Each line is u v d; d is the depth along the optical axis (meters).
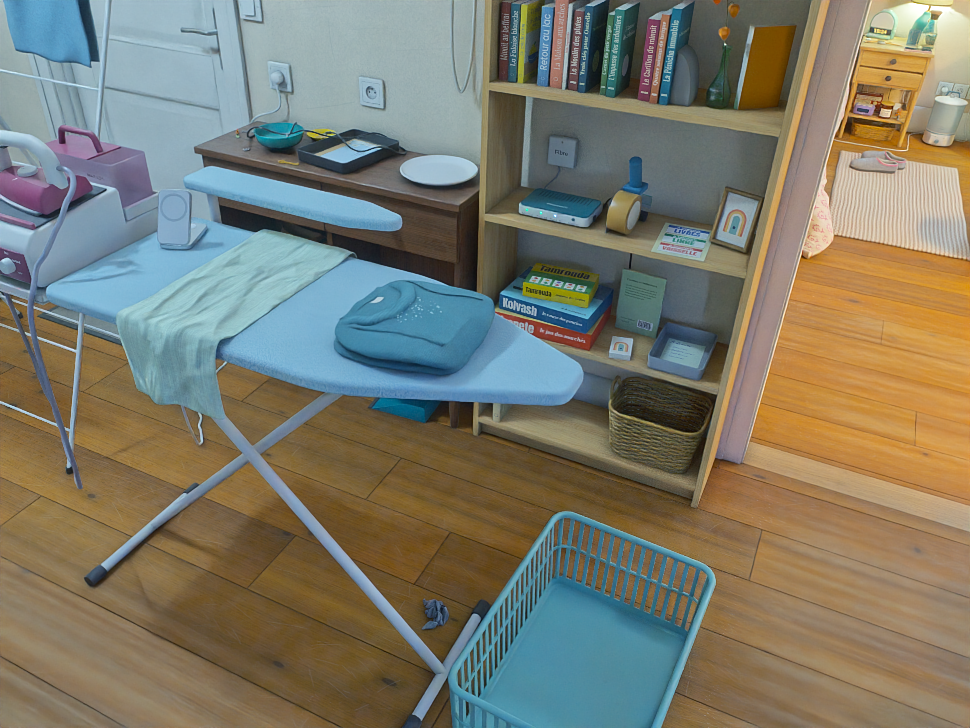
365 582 1.760
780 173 1.778
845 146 5.076
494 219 2.117
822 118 1.885
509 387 1.239
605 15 1.863
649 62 1.790
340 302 1.443
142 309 1.389
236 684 1.792
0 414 2.567
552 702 1.774
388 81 2.355
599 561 1.952
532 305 2.219
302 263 1.558
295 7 2.367
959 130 5.241
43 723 1.702
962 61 5.060
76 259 1.553
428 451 2.479
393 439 2.522
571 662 1.861
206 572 2.055
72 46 2.168
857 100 5.240
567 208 2.088
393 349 1.248
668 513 2.285
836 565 2.140
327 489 2.324
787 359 2.980
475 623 1.921
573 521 1.934
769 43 1.734
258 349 1.307
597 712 1.758
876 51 4.877
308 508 2.258
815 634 1.953
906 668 1.880
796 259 2.089
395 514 2.249
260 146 2.407
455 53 2.219
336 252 1.587
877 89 5.343
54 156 1.471
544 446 2.484
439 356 1.236
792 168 1.965
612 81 1.834
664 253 1.955
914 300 3.394
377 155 2.318
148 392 1.433
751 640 1.932
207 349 1.307
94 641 1.874
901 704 1.801
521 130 2.201
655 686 1.816
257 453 1.711
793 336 3.119
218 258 1.560
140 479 2.335
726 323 2.267
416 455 2.462
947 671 1.877
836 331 3.160
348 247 2.469
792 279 2.120
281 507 2.258
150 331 1.349
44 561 2.069
